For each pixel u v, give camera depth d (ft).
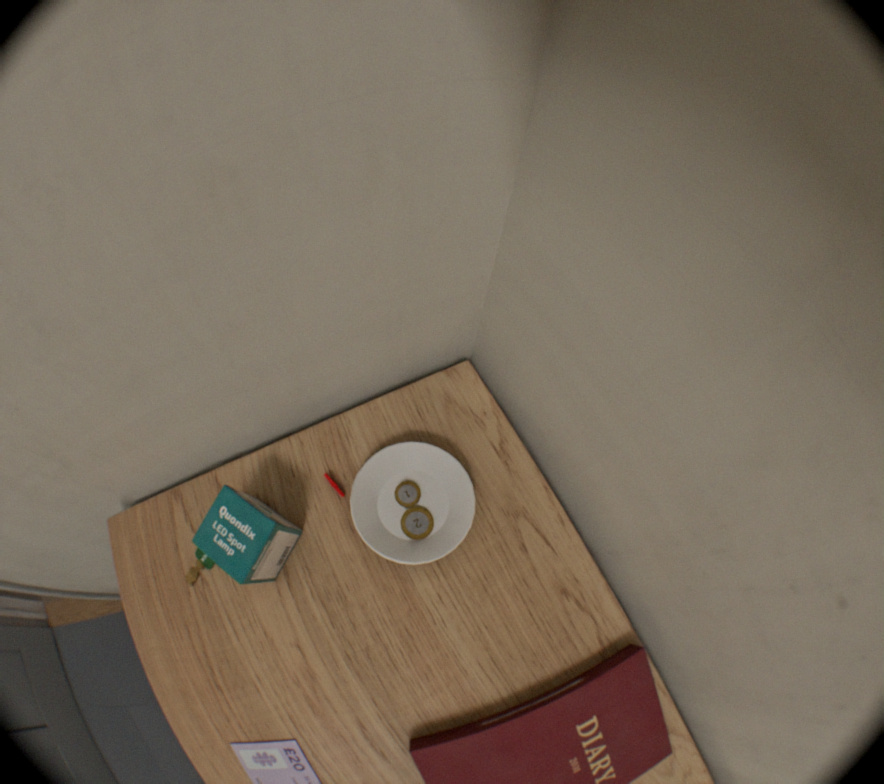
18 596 1.470
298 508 0.857
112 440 0.604
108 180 0.244
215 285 0.511
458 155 0.545
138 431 0.649
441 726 0.583
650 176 0.378
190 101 0.243
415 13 0.275
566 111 0.438
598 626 0.740
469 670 0.675
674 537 0.597
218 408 0.781
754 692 0.340
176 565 0.708
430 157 0.525
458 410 1.049
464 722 0.592
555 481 1.048
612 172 0.435
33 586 0.745
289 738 0.507
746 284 0.315
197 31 0.166
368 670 0.656
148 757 1.131
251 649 0.634
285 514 0.843
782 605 0.316
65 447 0.494
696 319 0.417
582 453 0.851
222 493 0.663
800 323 0.255
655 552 0.671
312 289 0.656
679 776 0.393
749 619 0.394
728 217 0.298
